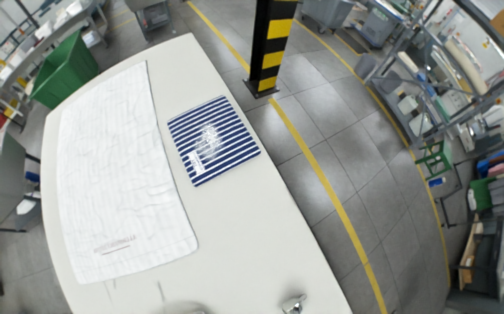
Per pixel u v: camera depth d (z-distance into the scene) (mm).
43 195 338
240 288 328
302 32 2144
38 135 1321
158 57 561
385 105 1752
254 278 338
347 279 1070
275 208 398
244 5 2408
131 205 371
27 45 826
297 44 1997
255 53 1318
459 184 1449
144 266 323
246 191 409
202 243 360
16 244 708
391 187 1370
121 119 453
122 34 2052
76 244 308
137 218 362
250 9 2343
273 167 433
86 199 360
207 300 311
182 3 2442
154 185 394
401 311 868
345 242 1185
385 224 1240
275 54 1186
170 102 485
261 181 419
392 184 1382
